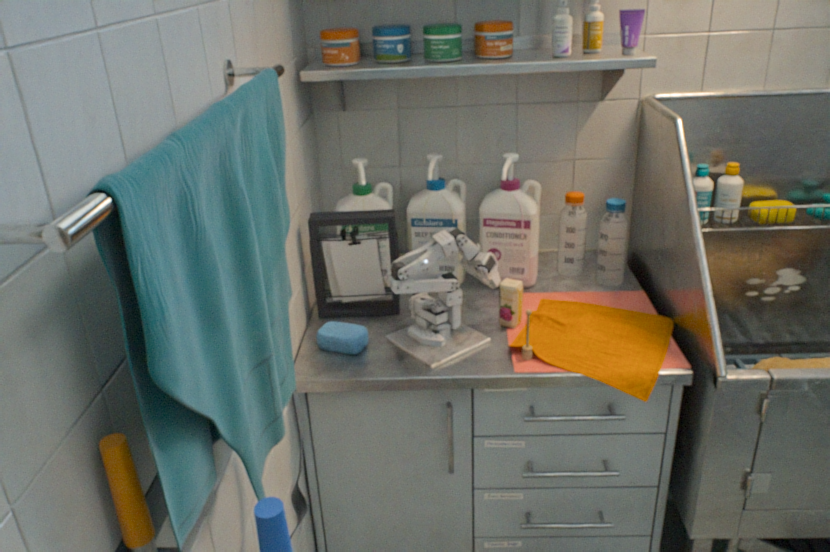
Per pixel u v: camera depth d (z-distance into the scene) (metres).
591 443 1.450
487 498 1.520
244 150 0.828
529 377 1.337
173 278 0.582
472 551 1.591
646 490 1.499
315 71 1.486
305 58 1.655
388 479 1.507
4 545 0.490
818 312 1.920
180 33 0.853
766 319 1.934
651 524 1.540
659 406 1.405
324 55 1.530
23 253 0.522
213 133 0.701
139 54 0.734
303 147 1.604
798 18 1.617
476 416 1.429
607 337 1.448
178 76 0.843
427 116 1.739
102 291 0.641
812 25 1.623
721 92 1.675
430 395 1.410
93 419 0.618
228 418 0.719
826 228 1.814
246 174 0.840
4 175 0.502
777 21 1.621
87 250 0.616
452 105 1.729
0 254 0.495
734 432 1.319
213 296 0.670
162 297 0.541
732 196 1.700
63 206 0.579
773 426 1.309
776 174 1.756
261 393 0.870
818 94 1.668
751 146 1.728
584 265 1.783
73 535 0.580
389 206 1.632
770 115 1.694
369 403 1.423
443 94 1.715
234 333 0.786
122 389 0.675
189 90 0.879
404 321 1.554
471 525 1.557
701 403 1.354
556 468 1.481
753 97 1.677
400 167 1.801
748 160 1.743
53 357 0.558
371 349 1.450
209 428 0.713
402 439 1.460
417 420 1.437
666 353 1.385
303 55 1.632
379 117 1.744
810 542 1.610
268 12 1.303
